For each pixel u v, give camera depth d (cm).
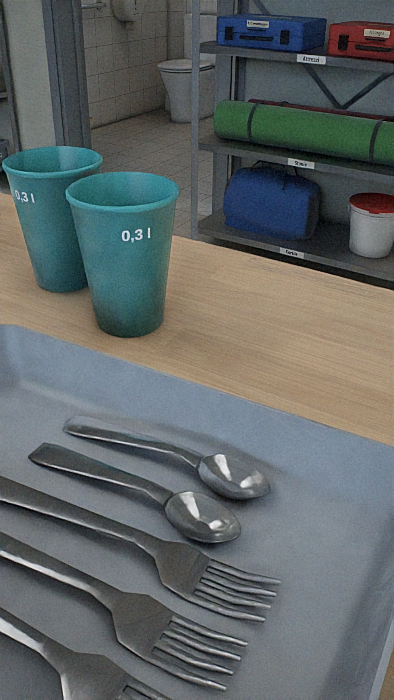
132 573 28.7
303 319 50.0
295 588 28.1
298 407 40.2
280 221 257.7
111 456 35.5
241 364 44.4
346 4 234.2
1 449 35.8
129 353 45.4
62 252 50.7
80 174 47.1
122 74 486.3
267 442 34.3
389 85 240.6
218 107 247.0
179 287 54.5
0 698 23.2
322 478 33.3
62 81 323.1
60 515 30.2
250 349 46.1
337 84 251.0
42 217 48.5
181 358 44.9
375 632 24.0
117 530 29.1
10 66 336.5
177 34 517.3
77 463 33.8
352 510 32.2
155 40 509.7
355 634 26.0
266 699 23.8
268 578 27.8
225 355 45.3
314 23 220.0
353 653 25.1
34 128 349.3
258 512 32.0
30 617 26.6
